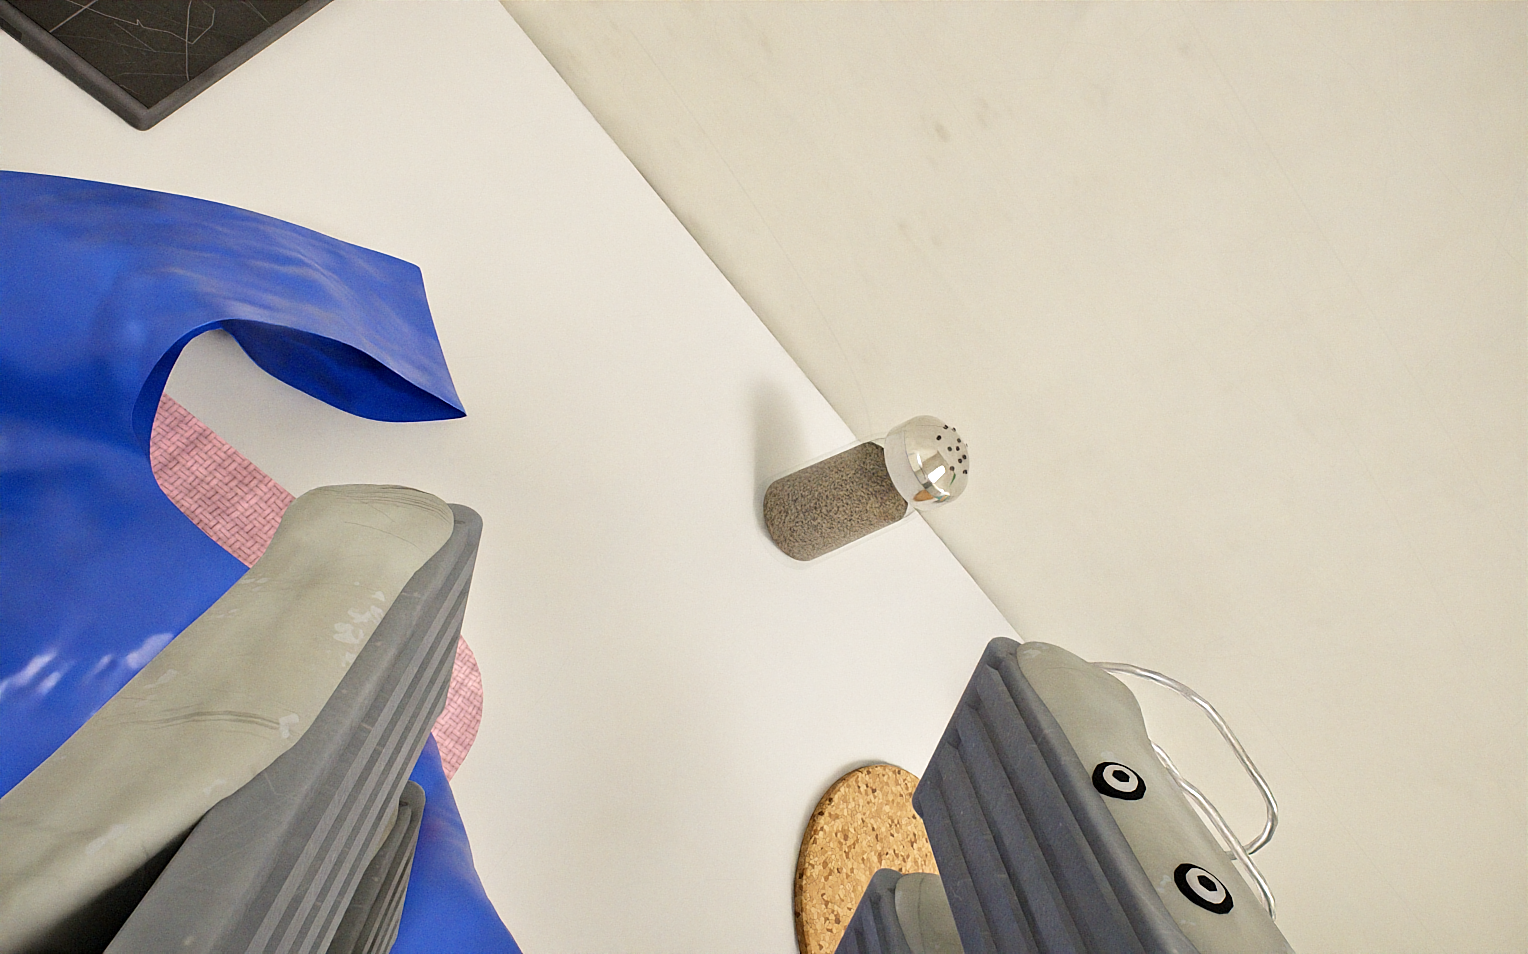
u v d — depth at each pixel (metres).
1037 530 0.415
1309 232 0.291
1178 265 0.315
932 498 0.302
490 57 0.336
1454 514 0.331
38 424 0.189
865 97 0.322
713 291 0.380
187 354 0.226
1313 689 0.409
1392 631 0.373
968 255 0.344
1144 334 0.335
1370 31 0.253
